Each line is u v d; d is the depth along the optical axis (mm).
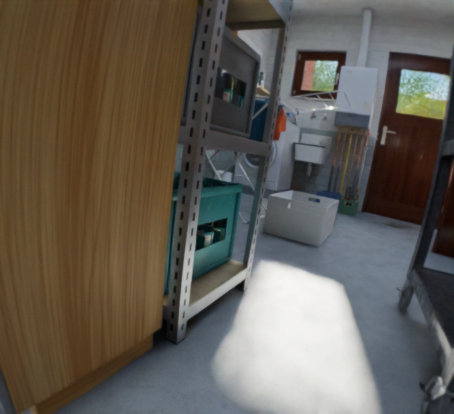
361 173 3384
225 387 595
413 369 698
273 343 779
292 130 3410
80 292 449
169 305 703
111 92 417
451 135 902
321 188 3706
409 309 1064
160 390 557
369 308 1047
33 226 355
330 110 3516
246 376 638
